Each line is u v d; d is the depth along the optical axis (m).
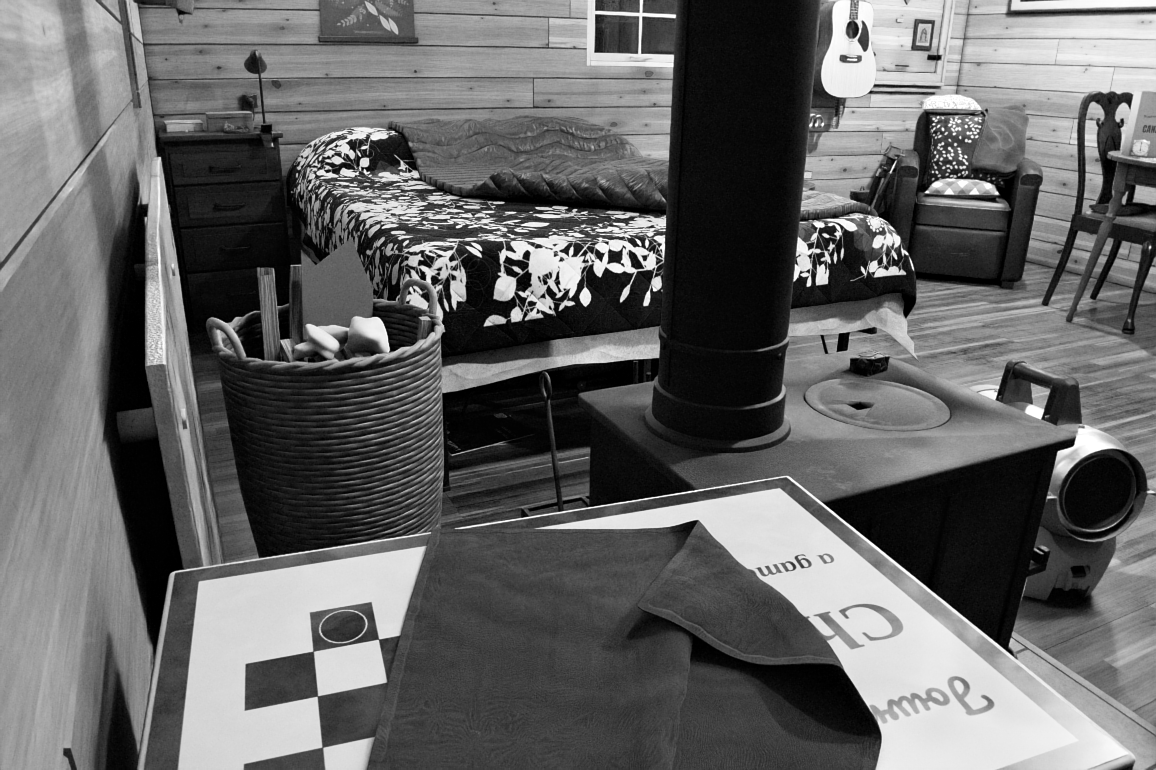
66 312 0.413
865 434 1.033
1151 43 4.111
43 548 0.282
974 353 3.316
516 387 2.890
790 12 0.826
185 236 3.251
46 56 0.462
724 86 0.852
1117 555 1.932
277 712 0.313
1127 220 3.566
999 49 4.907
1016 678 0.335
